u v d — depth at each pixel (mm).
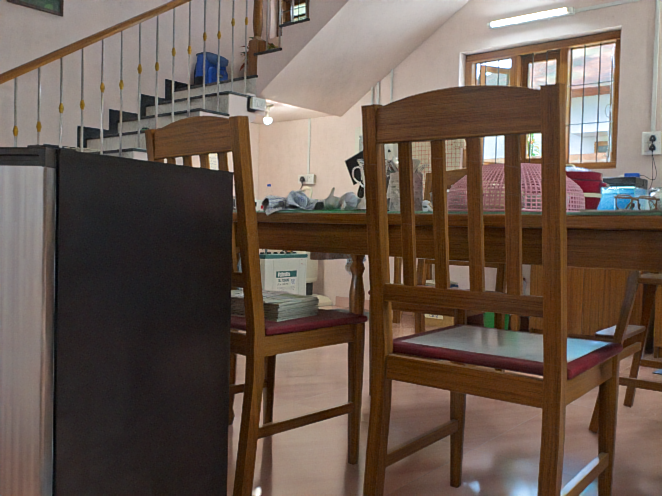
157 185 1362
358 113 5720
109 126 5224
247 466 1645
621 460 2049
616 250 1466
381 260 1437
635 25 4268
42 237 1132
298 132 6175
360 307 2855
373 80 5511
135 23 4212
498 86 1232
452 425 1763
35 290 1136
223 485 1583
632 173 4160
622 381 2286
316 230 2034
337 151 5874
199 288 1484
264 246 2181
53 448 1182
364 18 4699
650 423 2458
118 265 1282
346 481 1825
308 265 5838
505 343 1521
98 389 1251
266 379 2214
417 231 1799
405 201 1390
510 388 1290
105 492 1275
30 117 4744
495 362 1341
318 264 6028
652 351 3974
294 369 3230
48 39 4825
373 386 1481
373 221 1434
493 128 1239
